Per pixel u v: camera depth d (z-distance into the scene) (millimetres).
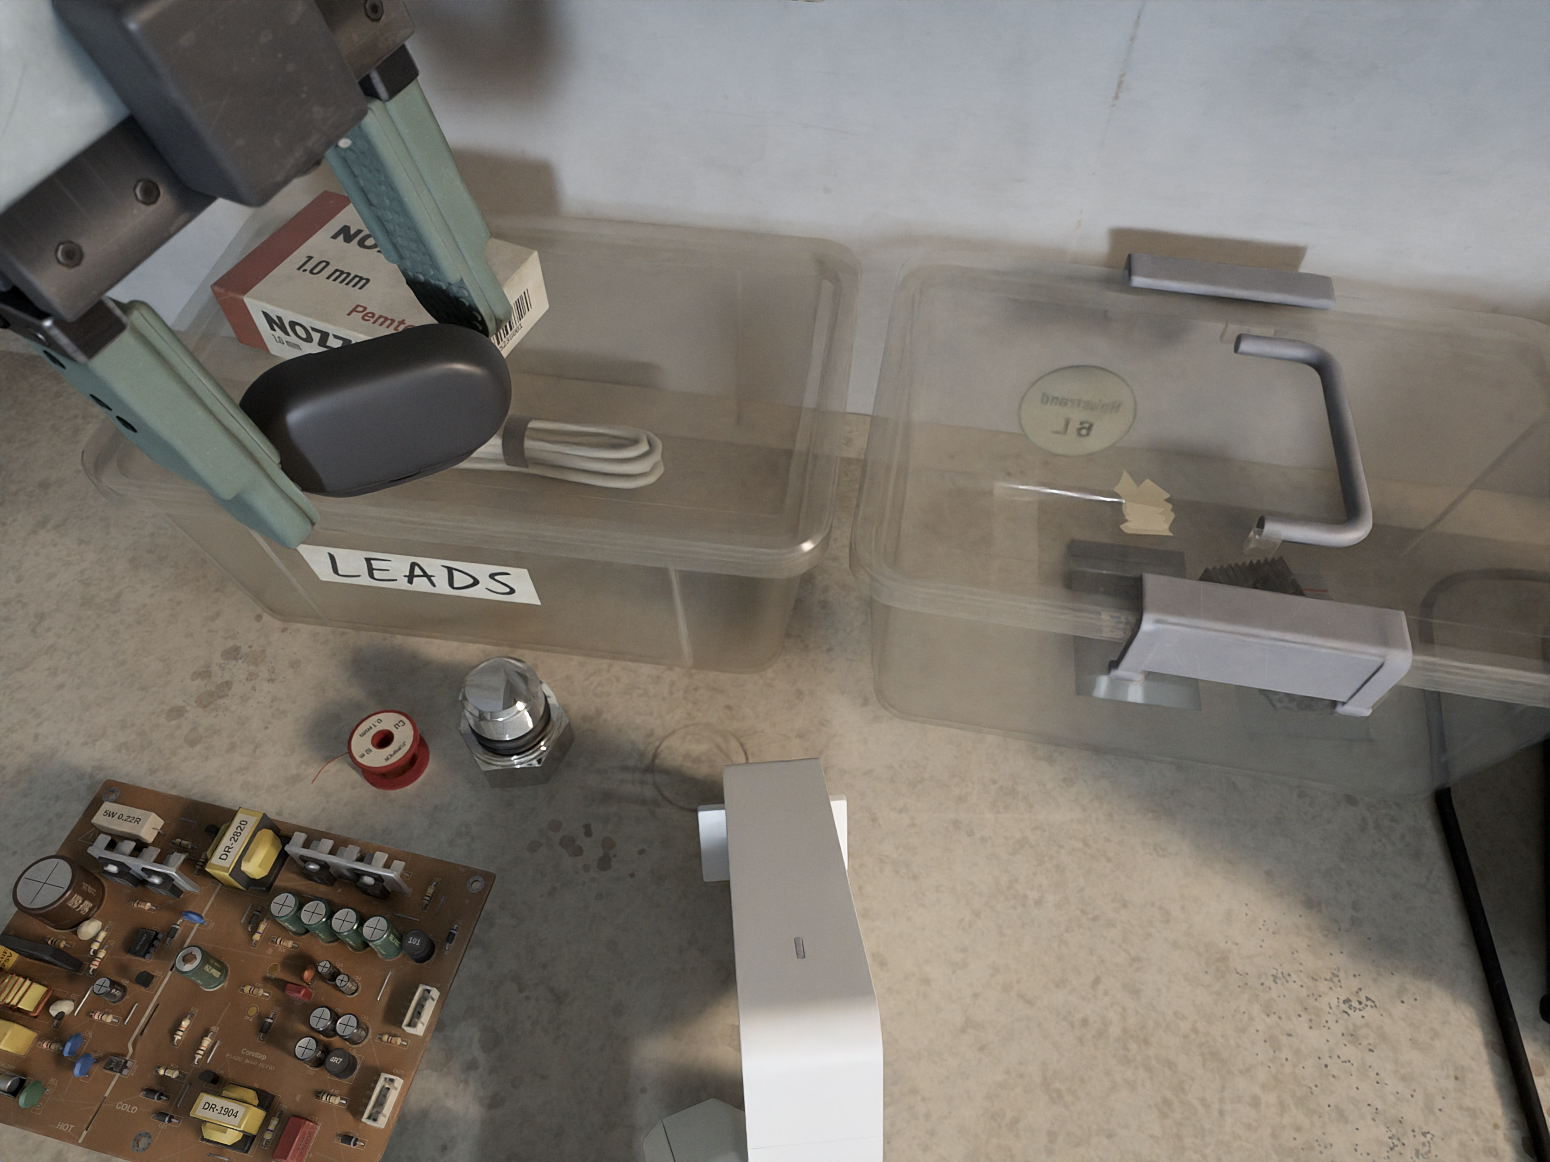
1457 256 454
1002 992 403
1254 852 437
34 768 456
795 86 441
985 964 409
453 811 445
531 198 510
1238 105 417
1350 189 438
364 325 398
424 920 382
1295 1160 369
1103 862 434
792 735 468
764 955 290
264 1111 339
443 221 252
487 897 389
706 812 399
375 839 438
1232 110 419
